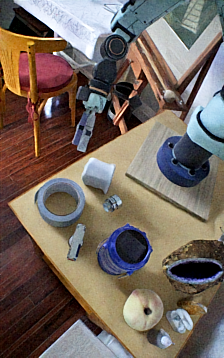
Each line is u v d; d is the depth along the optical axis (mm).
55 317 964
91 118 406
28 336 891
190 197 604
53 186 489
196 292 428
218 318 473
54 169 1393
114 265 371
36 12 1188
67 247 462
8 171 1298
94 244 482
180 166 593
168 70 806
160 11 296
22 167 1338
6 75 1005
